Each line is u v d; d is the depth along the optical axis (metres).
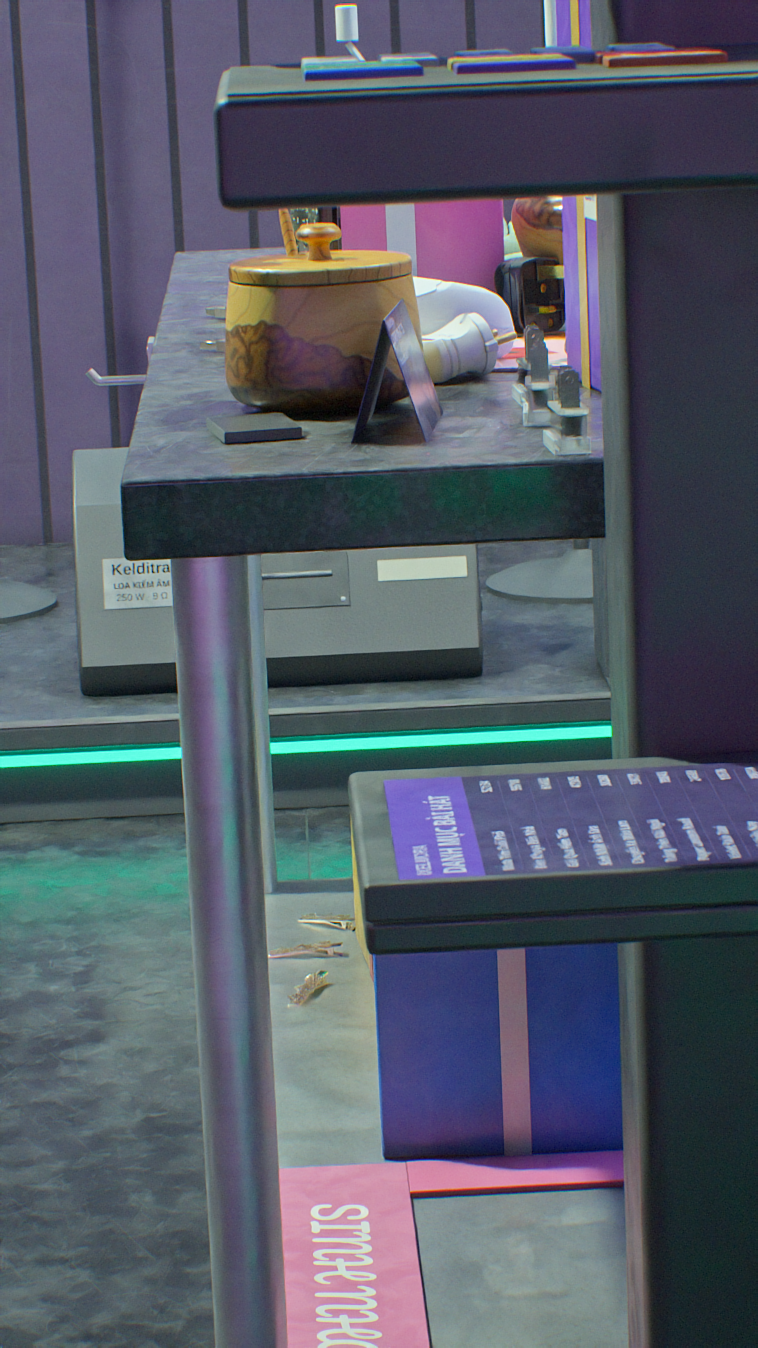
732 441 1.444
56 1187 2.749
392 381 1.802
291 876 3.629
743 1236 1.523
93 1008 3.209
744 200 1.422
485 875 1.289
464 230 2.109
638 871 1.241
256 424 1.738
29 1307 2.508
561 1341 1.922
